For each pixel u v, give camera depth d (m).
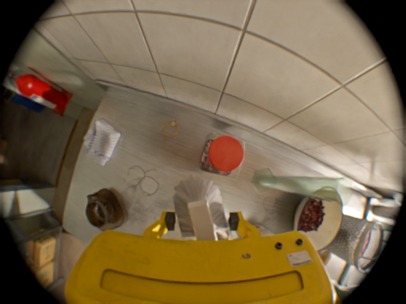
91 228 0.397
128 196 0.421
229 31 0.131
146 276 0.070
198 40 0.160
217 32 0.138
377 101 0.101
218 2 0.098
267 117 0.294
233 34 0.133
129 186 0.425
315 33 0.086
